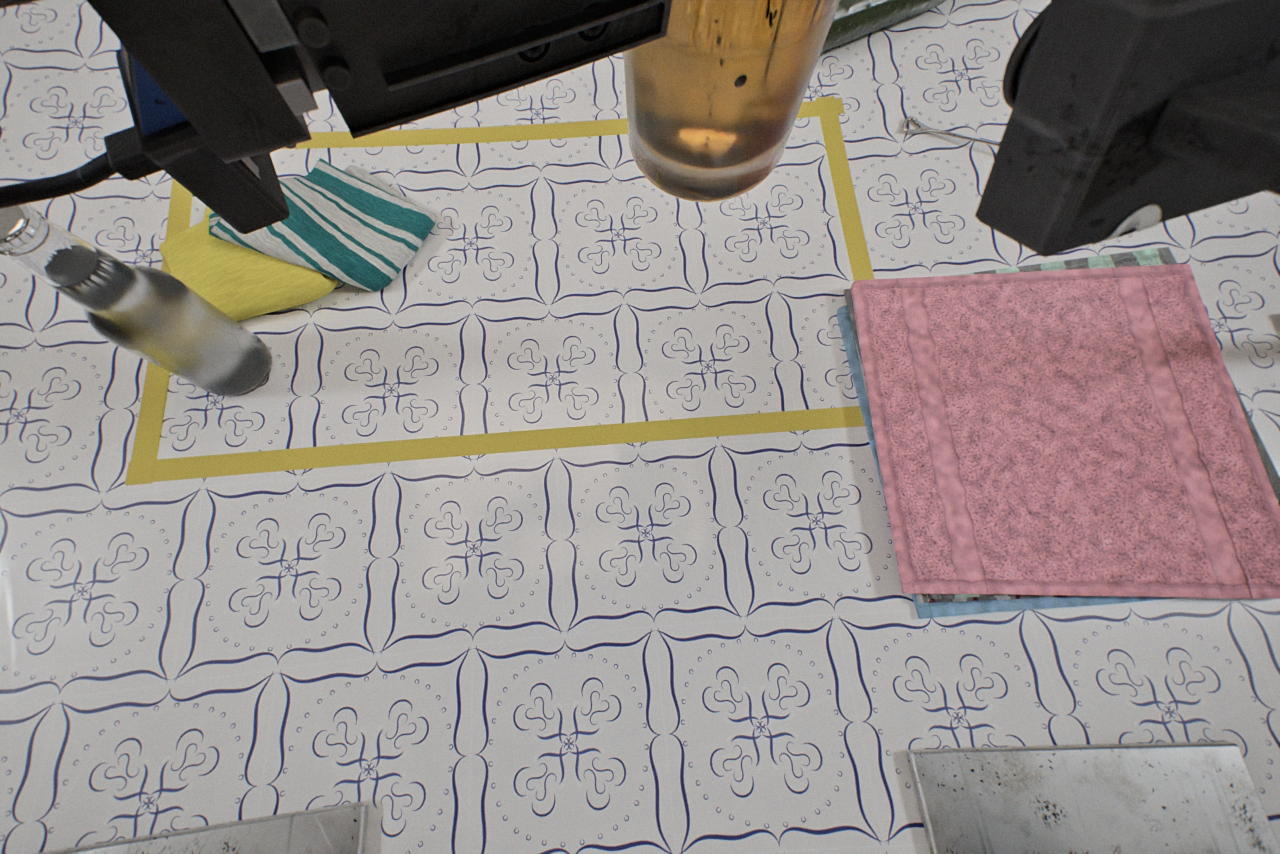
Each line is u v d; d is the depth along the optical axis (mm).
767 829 430
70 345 533
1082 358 515
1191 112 82
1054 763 435
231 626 467
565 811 432
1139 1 78
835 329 541
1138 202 95
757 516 491
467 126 605
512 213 576
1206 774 435
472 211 577
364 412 517
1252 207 574
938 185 584
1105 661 463
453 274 557
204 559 482
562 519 490
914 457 490
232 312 524
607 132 604
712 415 517
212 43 120
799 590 475
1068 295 532
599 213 577
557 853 425
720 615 469
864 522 490
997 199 102
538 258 562
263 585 476
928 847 428
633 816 431
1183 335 521
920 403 503
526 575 477
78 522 490
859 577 478
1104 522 476
